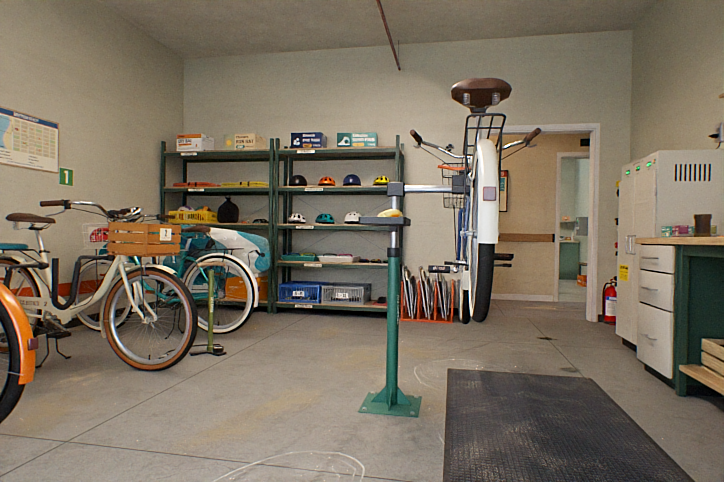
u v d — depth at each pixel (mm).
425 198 5294
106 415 2170
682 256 2564
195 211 5382
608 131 4919
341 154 5297
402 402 2364
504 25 4822
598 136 4925
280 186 5108
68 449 1821
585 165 10055
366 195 5426
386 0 4356
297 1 4401
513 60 5099
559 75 5009
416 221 5316
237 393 2505
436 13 4590
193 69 5841
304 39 5241
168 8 4577
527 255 6658
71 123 4166
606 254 4931
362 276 5442
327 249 5522
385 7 4488
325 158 5479
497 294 6729
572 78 4983
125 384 2625
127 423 2082
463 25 4837
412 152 5319
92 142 4411
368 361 3202
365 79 5418
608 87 4916
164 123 5499
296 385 2656
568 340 3993
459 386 2672
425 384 2713
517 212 6680
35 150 3801
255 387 2609
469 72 5190
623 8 4433
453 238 5237
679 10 3851
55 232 4019
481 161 1480
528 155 6646
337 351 3472
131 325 4343
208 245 4010
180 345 2842
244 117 5713
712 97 3332
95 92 4437
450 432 2031
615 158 4907
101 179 4532
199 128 5831
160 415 2181
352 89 5449
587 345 3811
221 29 5022
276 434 1991
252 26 4938
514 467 1725
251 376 2814
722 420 2232
